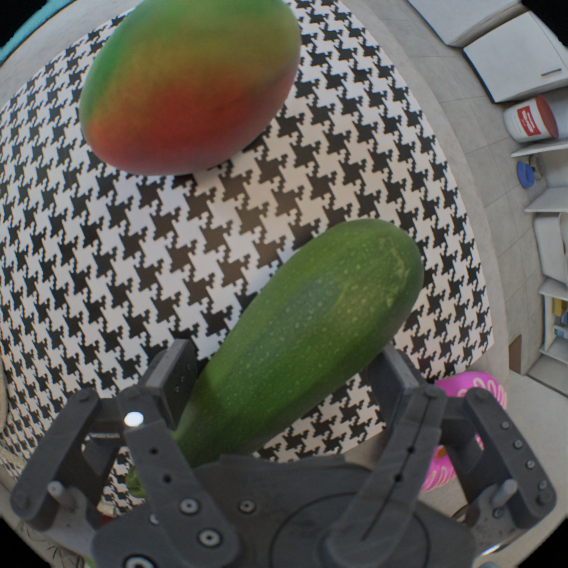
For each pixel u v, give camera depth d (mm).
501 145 1141
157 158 74
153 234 120
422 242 143
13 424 116
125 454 134
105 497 137
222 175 122
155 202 118
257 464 57
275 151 124
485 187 1152
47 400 120
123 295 122
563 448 229
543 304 1393
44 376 118
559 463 210
